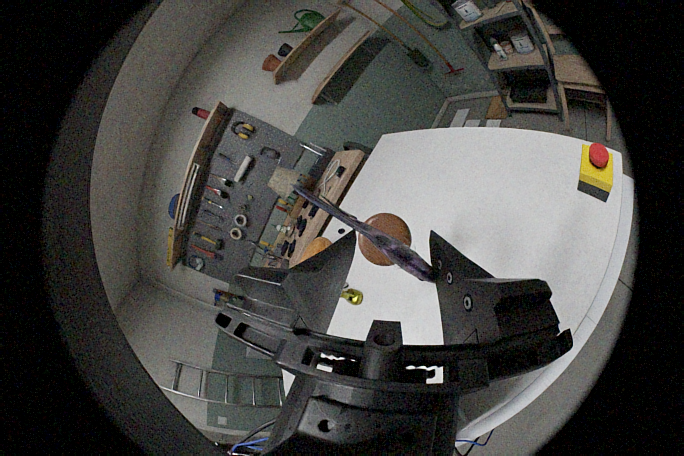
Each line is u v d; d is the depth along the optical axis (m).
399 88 1.352
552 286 0.123
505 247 0.223
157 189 1.060
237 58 0.848
